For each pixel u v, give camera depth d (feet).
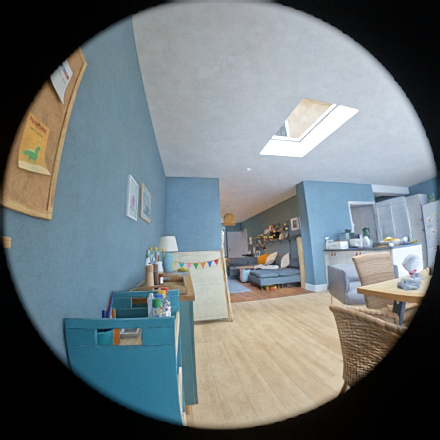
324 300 10.862
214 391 3.997
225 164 11.435
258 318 8.898
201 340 6.836
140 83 5.047
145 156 6.225
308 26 3.720
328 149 9.928
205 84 5.635
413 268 3.776
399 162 11.389
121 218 3.841
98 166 2.734
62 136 1.709
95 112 2.515
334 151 10.146
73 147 2.025
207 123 7.582
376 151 10.029
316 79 5.426
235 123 7.655
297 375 4.367
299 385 3.943
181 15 3.501
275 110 6.923
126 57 3.590
